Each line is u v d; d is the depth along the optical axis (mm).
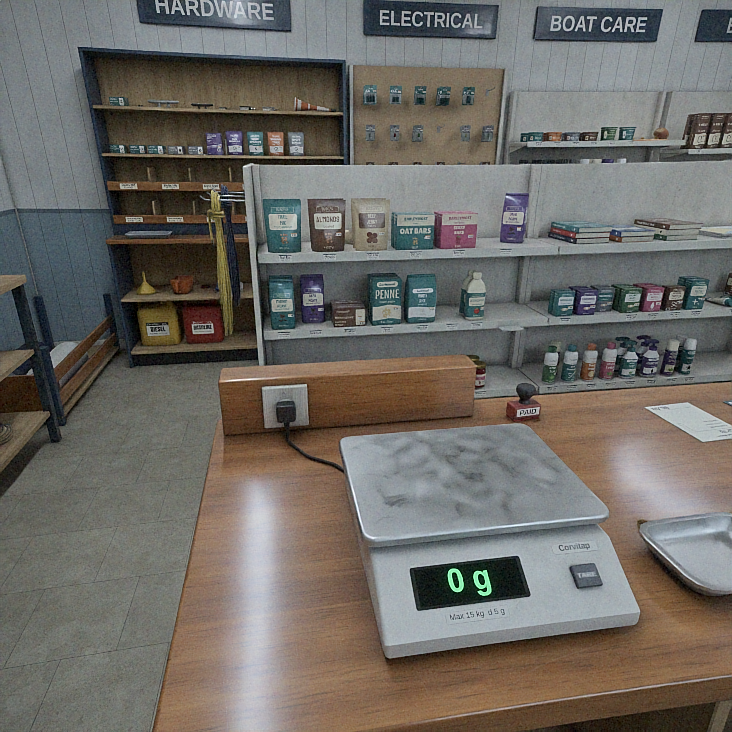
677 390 1208
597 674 551
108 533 2132
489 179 2257
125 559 1996
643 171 2360
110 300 3907
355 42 3623
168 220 3607
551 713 529
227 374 989
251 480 867
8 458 2317
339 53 3630
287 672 549
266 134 3724
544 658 566
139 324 3796
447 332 2491
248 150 3742
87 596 1835
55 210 3698
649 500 824
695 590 645
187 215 3615
